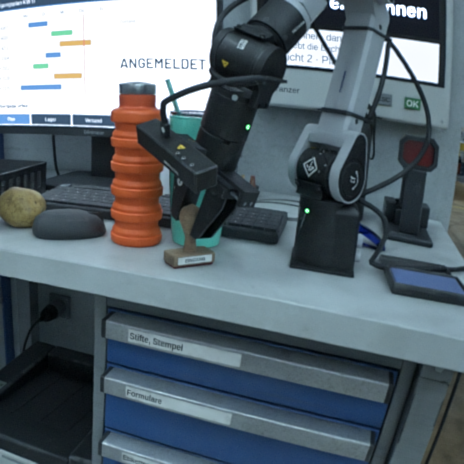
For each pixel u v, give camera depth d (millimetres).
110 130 1054
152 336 705
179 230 732
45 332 1580
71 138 1314
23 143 1396
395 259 662
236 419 676
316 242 629
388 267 599
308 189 628
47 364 1388
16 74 1122
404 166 730
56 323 1545
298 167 634
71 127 1100
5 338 1618
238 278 620
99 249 734
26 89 1123
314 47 876
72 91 1066
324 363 599
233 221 776
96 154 1147
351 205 607
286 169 1053
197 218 626
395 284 553
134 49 962
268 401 677
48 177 1255
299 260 657
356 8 555
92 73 1028
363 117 577
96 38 994
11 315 1621
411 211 745
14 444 1080
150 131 589
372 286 584
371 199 968
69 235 773
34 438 1084
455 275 611
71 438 1082
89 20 987
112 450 814
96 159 1151
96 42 997
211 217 603
